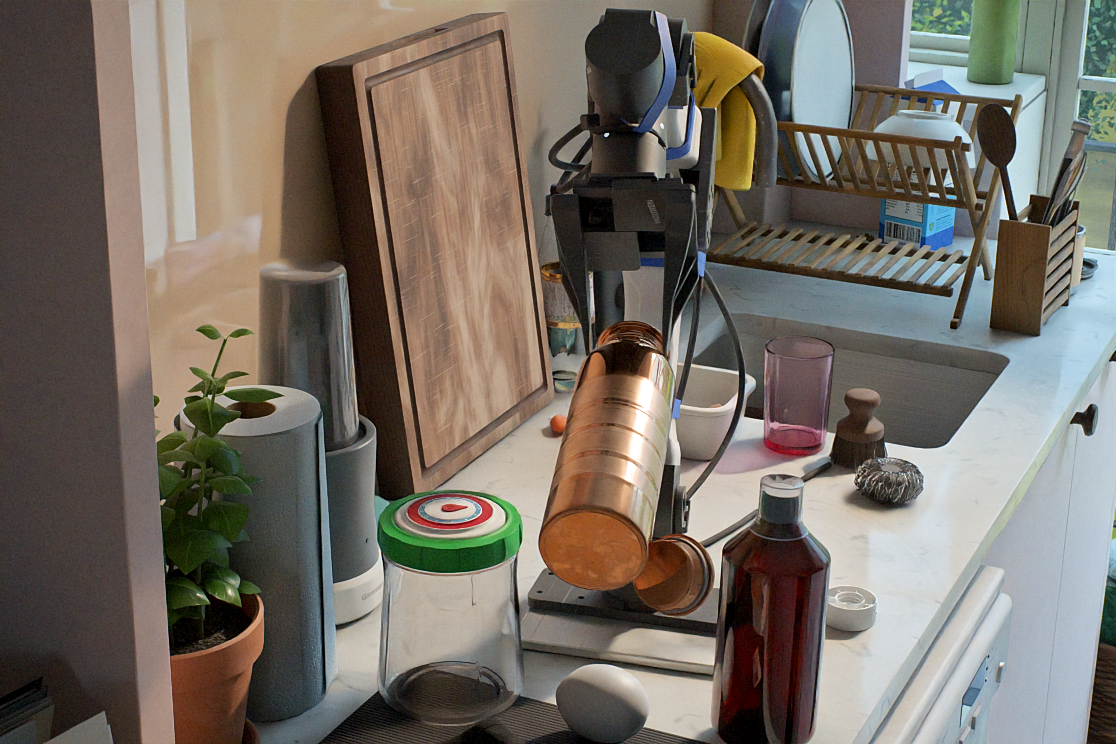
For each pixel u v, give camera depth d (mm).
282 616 1633
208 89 1799
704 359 2649
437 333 2098
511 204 2241
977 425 2311
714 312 2685
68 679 1423
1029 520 2385
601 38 1465
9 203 1306
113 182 1277
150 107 1725
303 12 1922
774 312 2688
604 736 1606
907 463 2114
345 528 1797
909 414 2632
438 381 2102
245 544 1604
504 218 2227
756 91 2376
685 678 1742
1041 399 2393
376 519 1988
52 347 1330
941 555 1982
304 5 1922
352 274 2012
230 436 1572
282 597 1628
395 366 2025
